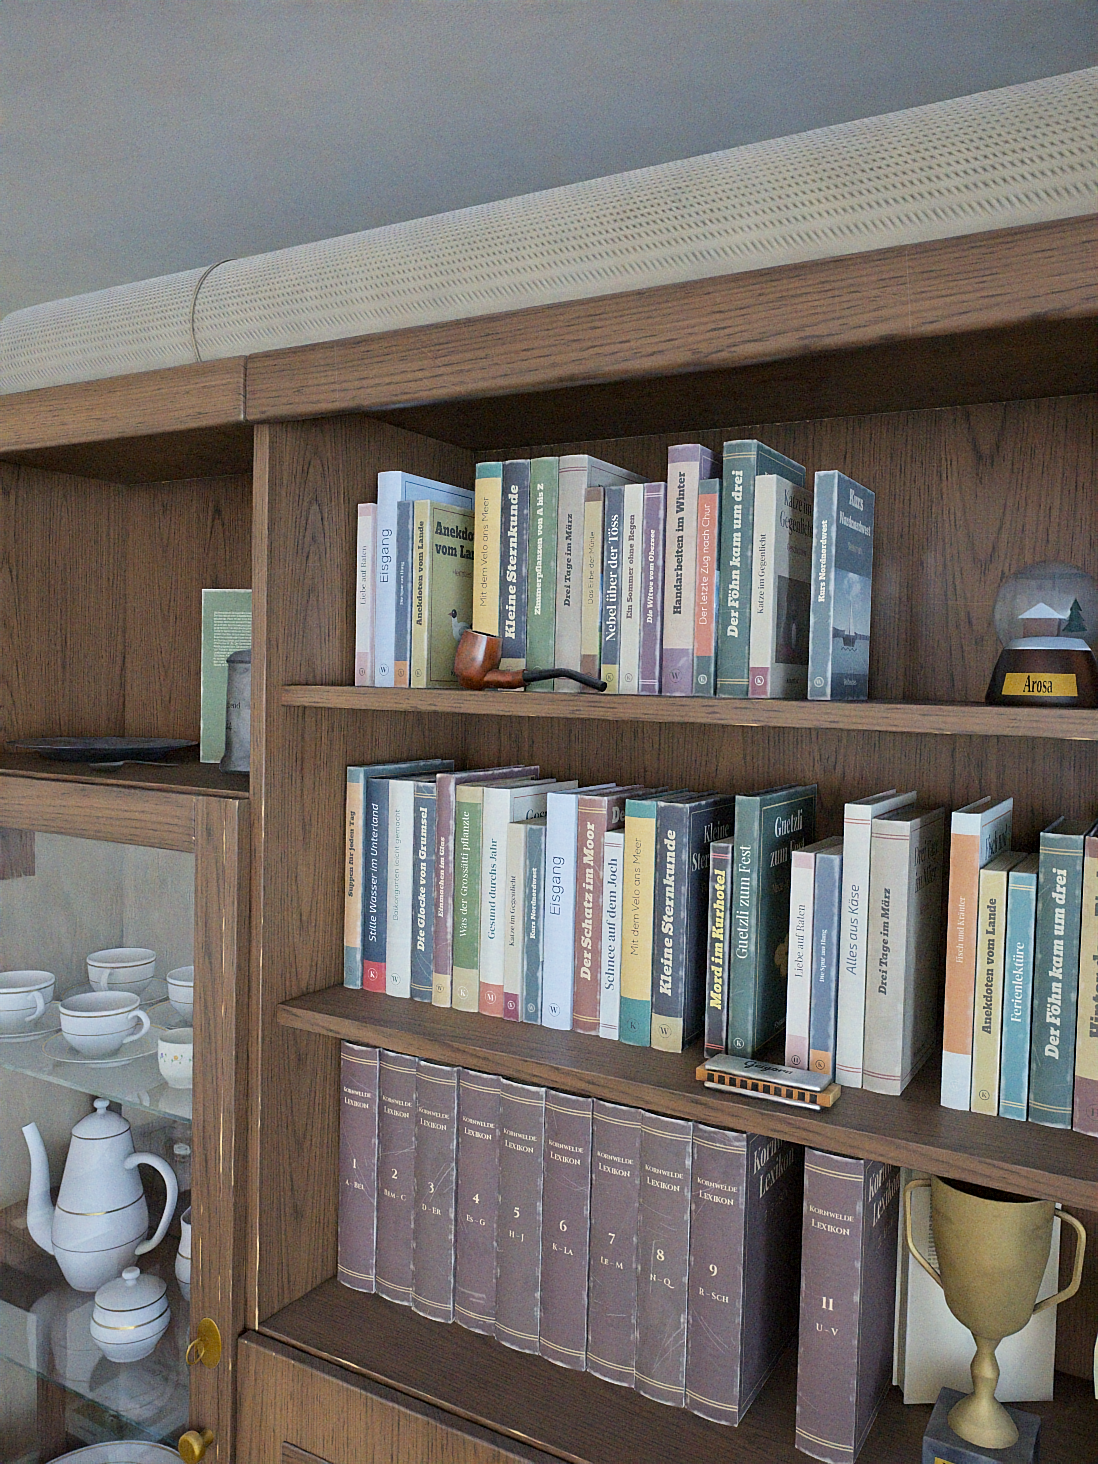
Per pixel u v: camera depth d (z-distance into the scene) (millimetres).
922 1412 966
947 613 1062
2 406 1193
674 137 1111
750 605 936
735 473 936
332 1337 1055
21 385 1315
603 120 1081
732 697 927
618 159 1161
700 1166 950
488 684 981
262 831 1053
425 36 946
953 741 1063
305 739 1096
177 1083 1231
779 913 982
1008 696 842
